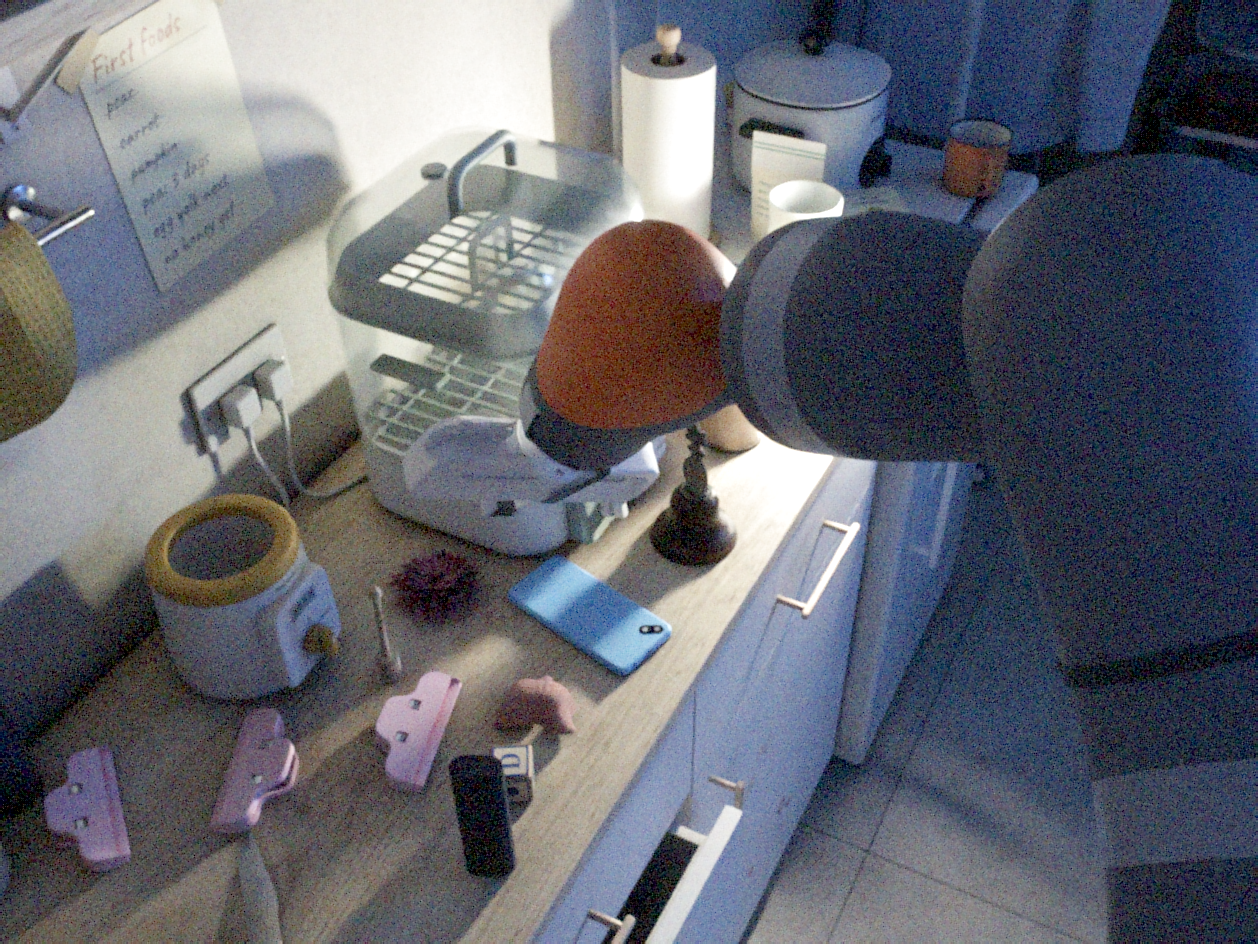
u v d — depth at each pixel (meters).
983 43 2.142
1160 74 2.883
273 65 1.096
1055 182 0.504
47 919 0.947
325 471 1.324
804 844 1.962
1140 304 0.450
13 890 0.965
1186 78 2.652
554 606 1.167
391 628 1.160
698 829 1.326
